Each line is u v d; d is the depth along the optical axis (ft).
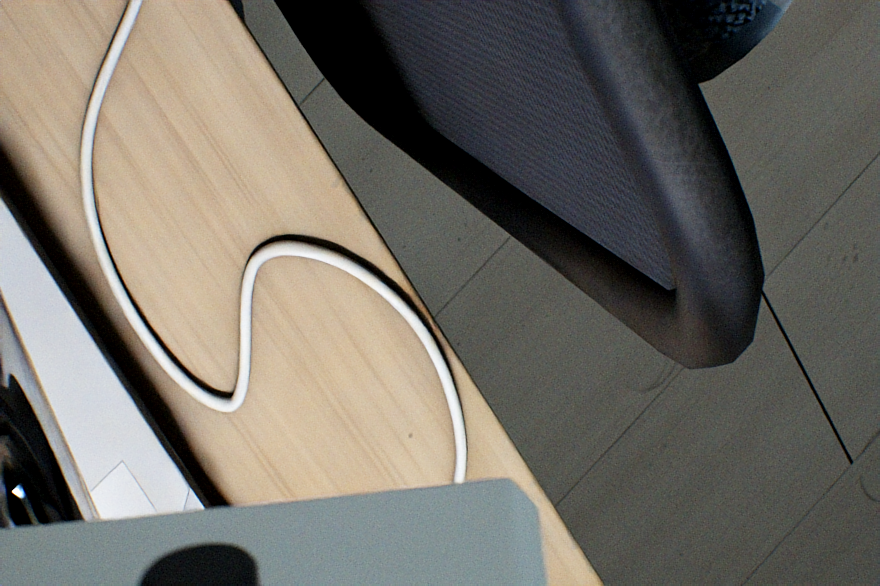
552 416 4.588
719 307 1.265
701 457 4.763
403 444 1.792
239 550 0.266
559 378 4.564
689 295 1.269
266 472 1.754
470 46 1.537
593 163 1.387
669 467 4.740
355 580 0.268
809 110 4.576
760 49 4.484
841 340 4.801
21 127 1.588
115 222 1.639
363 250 1.722
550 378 4.556
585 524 4.708
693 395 4.702
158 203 1.647
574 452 4.638
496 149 1.672
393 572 0.269
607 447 4.664
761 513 4.875
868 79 4.605
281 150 1.669
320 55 2.200
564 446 4.623
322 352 1.738
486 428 1.815
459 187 1.826
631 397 4.645
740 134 4.533
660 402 4.676
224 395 1.719
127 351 1.677
